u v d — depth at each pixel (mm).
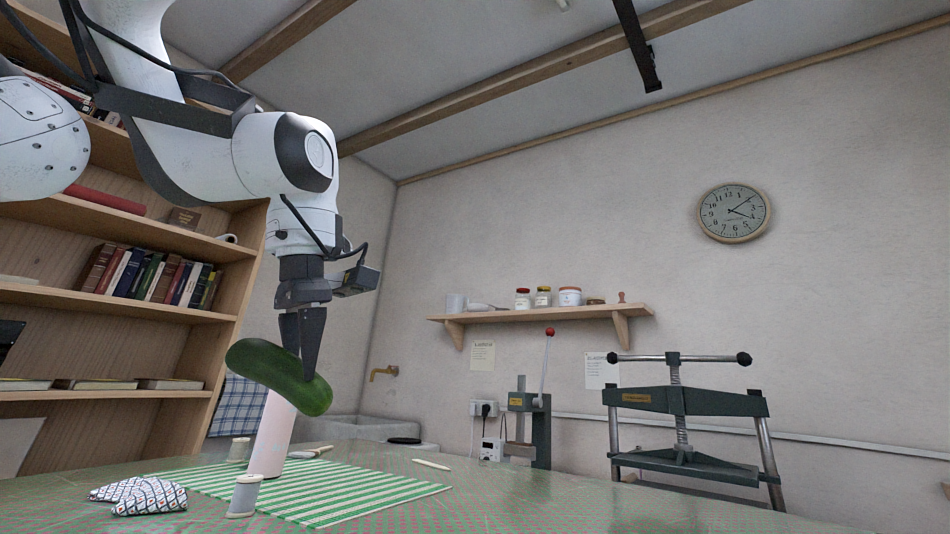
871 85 1488
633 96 1912
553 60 1656
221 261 1679
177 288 1529
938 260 1220
